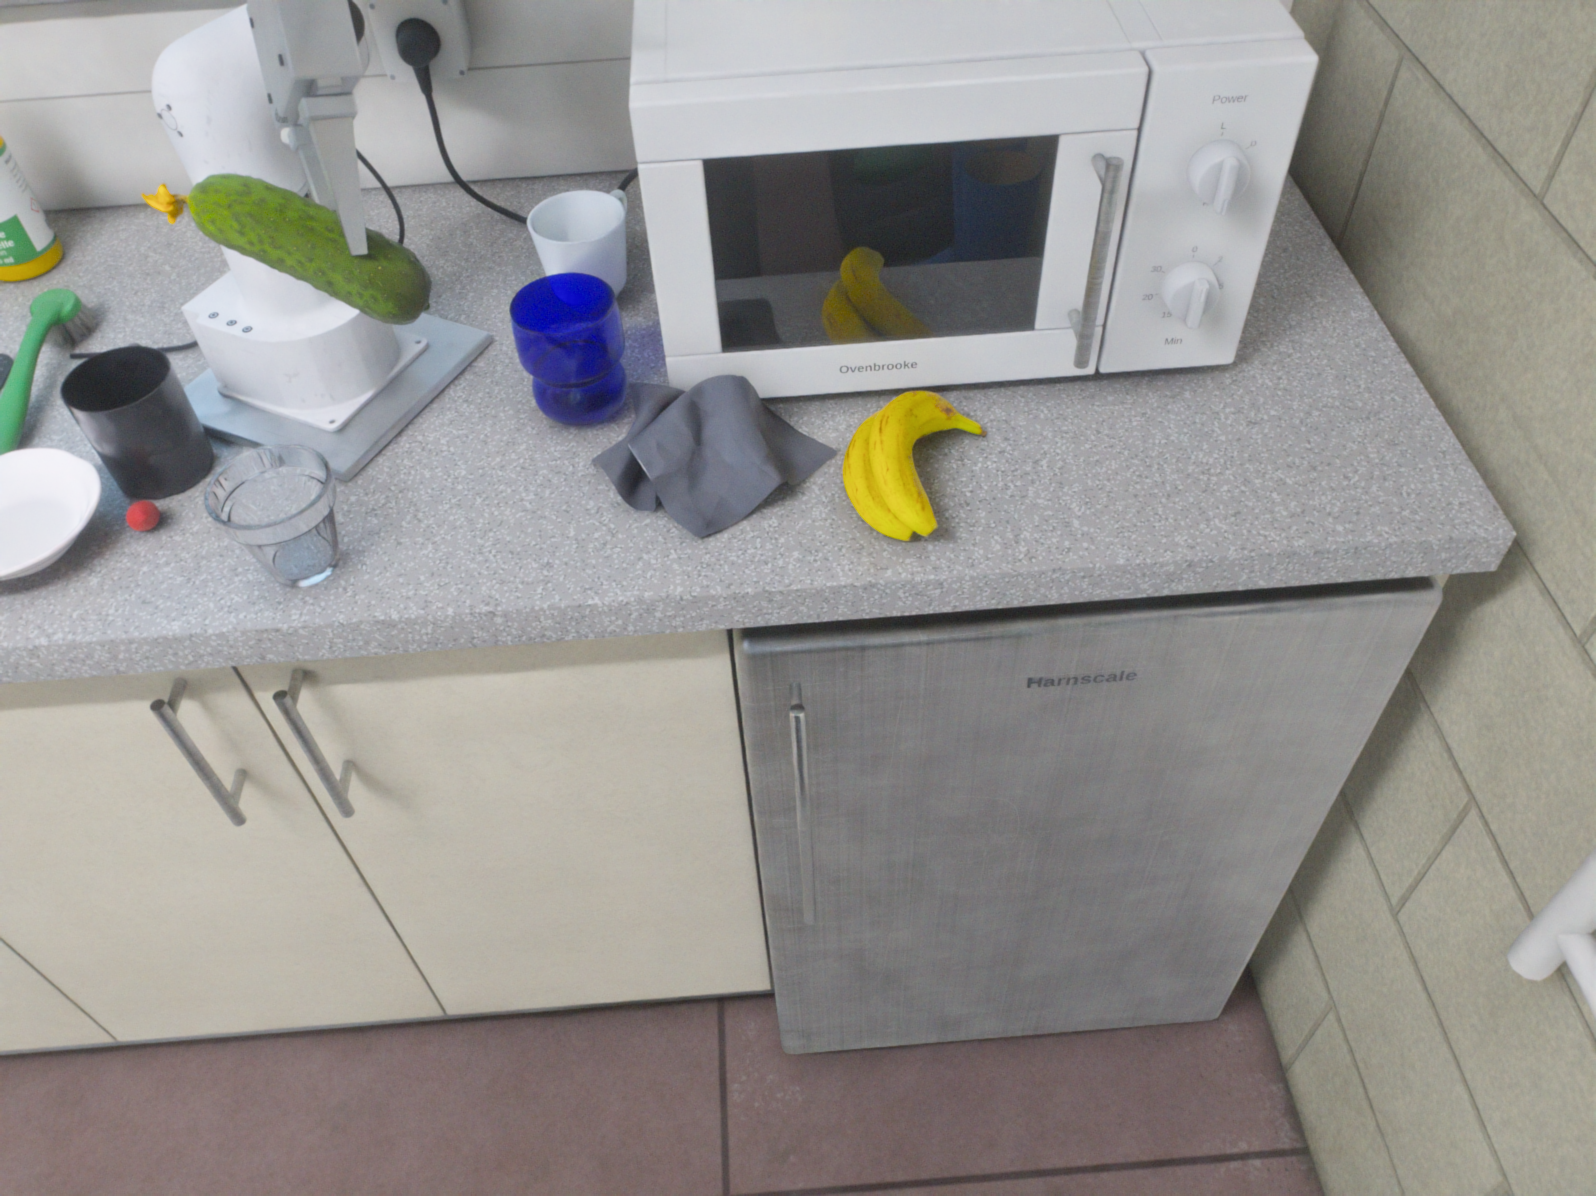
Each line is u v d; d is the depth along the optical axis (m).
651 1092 1.560
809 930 1.289
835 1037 1.505
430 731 1.054
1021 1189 1.469
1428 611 0.957
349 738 1.053
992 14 0.874
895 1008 1.453
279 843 1.170
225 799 1.035
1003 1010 1.478
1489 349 0.997
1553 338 0.916
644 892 1.287
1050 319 0.964
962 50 0.840
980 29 0.859
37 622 0.894
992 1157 1.494
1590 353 0.877
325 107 0.675
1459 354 1.040
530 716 1.047
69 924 1.257
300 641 0.896
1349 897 1.325
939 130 0.840
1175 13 0.864
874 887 1.229
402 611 0.888
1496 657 1.020
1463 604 1.063
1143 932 1.345
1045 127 0.843
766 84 0.823
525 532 0.936
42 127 1.200
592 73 1.196
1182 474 0.950
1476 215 1.001
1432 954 1.160
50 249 1.187
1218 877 1.262
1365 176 1.175
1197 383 1.020
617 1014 1.629
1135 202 0.891
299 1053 1.611
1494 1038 1.065
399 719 1.038
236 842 1.163
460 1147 1.525
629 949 1.381
